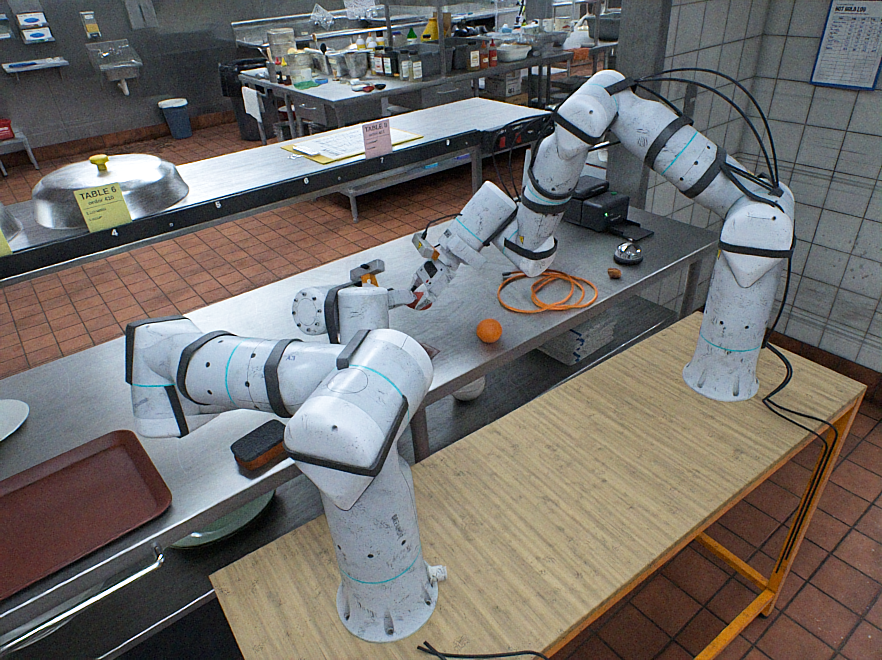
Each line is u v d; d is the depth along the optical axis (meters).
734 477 1.101
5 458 1.209
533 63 4.923
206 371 0.824
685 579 1.896
